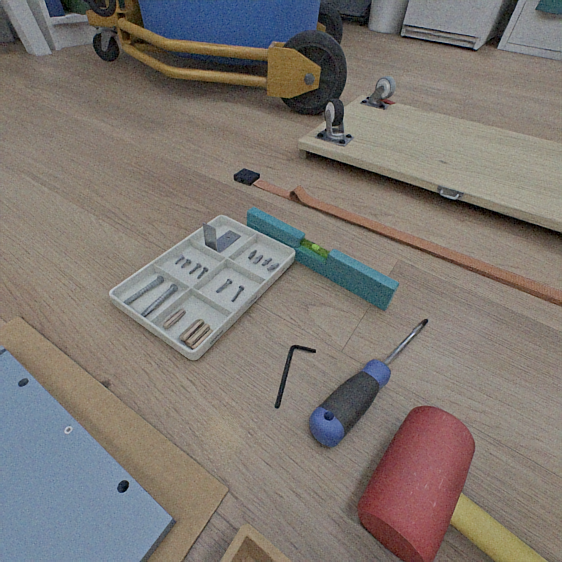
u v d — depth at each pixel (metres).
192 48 0.787
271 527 0.252
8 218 0.487
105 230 0.483
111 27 0.991
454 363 0.366
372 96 0.823
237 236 0.484
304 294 0.422
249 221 0.481
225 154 0.675
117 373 0.330
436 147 0.677
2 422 0.272
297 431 0.303
